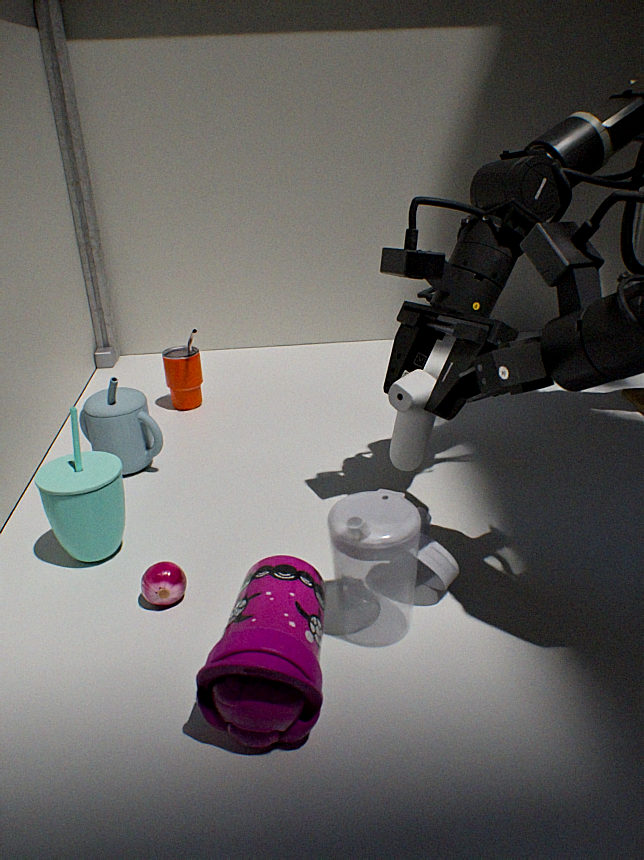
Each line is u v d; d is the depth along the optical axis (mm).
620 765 475
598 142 665
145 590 622
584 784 464
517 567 670
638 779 465
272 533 734
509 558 682
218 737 507
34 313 904
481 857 423
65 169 1077
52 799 467
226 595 648
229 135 1103
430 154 1139
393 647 581
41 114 987
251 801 461
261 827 445
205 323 1228
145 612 630
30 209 916
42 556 712
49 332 958
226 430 956
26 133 920
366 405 1014
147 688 551
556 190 650
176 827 447
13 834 446
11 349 819
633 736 496
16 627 619
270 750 496
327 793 464
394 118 1112
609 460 847
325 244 1187
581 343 487
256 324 1236
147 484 834
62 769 488
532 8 1062
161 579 619
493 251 650
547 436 908
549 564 672
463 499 780
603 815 444
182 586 629
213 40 1046
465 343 638
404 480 821
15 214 861
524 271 1234
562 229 516
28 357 872
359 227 1179
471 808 451
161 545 722
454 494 790
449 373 645
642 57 1103
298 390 1072
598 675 547
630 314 450
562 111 1128
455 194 1169
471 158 1147
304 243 1183
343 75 1080
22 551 721
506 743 494
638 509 751
